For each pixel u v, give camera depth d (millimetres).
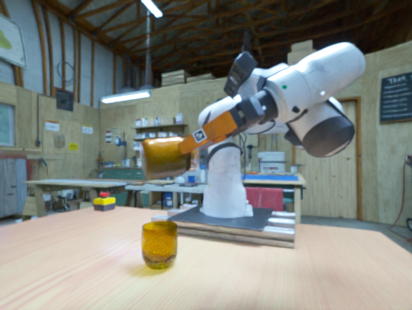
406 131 3538
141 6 5505
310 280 415
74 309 341
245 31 4907
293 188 1603
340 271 451
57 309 346
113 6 4788
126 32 6193
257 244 605
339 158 3935
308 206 4121
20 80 4322
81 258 514
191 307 339
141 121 5490
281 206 1478
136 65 7528
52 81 4823
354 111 3852
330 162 3989
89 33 5706
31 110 4426
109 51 6472
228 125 341
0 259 545
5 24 4273
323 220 3804
